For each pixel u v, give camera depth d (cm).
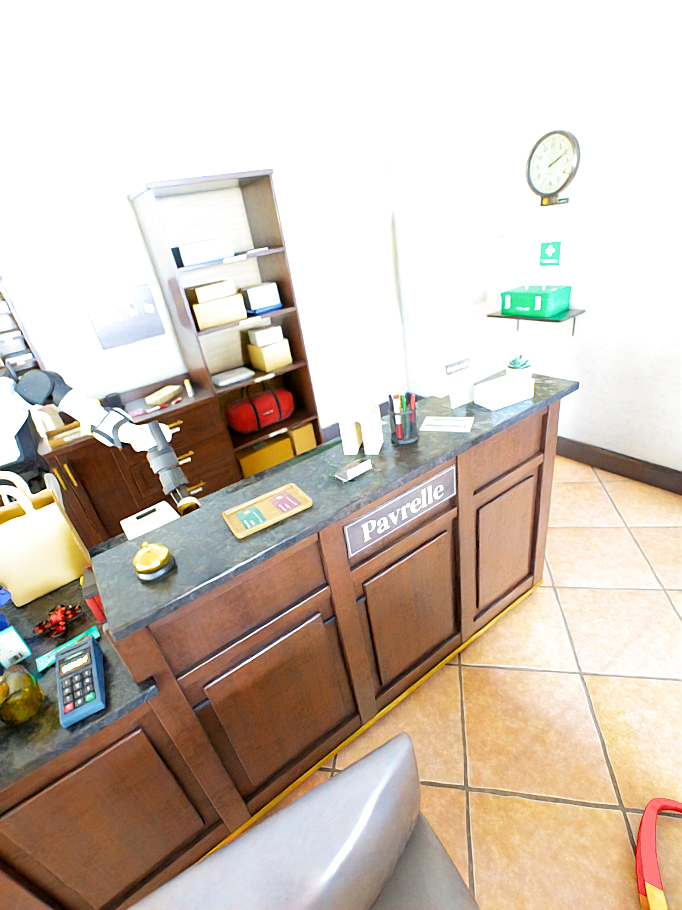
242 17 244.8
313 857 76.9
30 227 224.7
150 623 85.1
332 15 269.9
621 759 141.7
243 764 124.5
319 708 135.7
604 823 128.5
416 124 292.2
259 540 98.1
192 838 124.8
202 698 109.0
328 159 298.2
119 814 104.9
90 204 235.1
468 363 141.2
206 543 100.3
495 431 128.0
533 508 172.8
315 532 101.4
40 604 121.8
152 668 95.0
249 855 76.2
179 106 242.4
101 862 106.8
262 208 260.6
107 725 89.7
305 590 116.6
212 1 235.1
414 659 158.0
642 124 198.2
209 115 251.6
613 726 150.4
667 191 200.4
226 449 279.5
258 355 287.2
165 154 246.2
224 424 275.1
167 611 86.3
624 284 229.6
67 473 232.4
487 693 167.3
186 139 249.3
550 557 222.3
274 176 282.5
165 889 73.7
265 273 290.3
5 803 88.8
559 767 142.5
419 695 170.9
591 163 220.1
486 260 290.0
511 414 132.3
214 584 90.4
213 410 265.9
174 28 230.1
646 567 207.2
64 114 217.6
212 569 92.0
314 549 113.4
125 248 250.5
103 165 232.7
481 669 176.1
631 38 189.8
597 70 203.6
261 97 263.3
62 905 106.2
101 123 226.5
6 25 197.2
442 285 312.6
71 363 254.6
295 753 136.6
